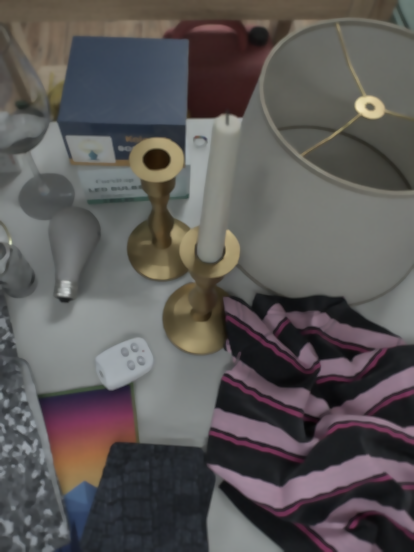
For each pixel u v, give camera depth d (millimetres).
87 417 464
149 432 463
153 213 465
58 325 505
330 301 504
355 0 707
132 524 405
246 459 446
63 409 466
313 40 466
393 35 457
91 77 467
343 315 518
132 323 509
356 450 416
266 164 414
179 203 575
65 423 460
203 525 410
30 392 461
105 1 686
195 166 600
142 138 466
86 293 521
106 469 422
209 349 492
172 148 398
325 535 424
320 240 429
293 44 455
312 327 487
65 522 418
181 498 418
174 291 520
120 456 432
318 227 417
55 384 478
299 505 413
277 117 595
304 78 528
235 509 437
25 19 704
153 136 463
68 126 450
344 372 474
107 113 449
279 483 436
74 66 473
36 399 458
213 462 439
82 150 484
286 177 400
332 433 430
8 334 493
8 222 555
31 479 427
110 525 404
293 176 393
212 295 435
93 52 482
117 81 467
